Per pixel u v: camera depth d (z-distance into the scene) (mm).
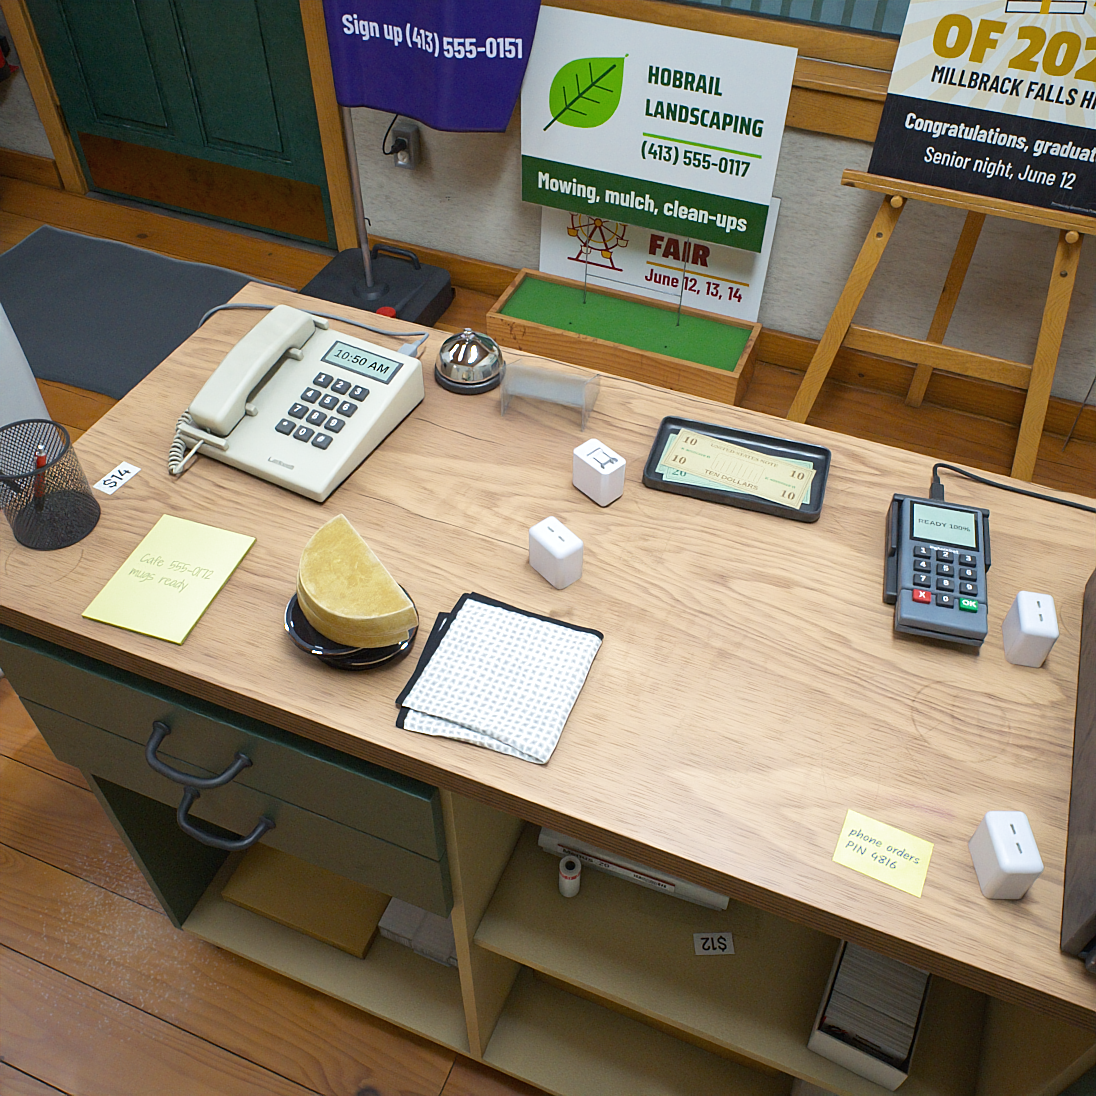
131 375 2689
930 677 946
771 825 842
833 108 2270
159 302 2921
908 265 2469
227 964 1674
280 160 2971
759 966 1185
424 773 893
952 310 2412
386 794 954
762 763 882
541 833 1240
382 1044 1595
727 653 961
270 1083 1555
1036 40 1771
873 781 872
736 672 946
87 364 2717
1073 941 755
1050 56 1776
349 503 1087
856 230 2458
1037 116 1834
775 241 2556
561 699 907
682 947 1198
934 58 1842
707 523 1075
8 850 1802
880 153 1964
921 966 797
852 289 2145
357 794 978
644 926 1214
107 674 1021
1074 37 1748
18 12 2933
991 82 1830
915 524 1020
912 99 1892
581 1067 1476
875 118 2251
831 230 2482
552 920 1218
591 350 2580
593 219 2684
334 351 1172
